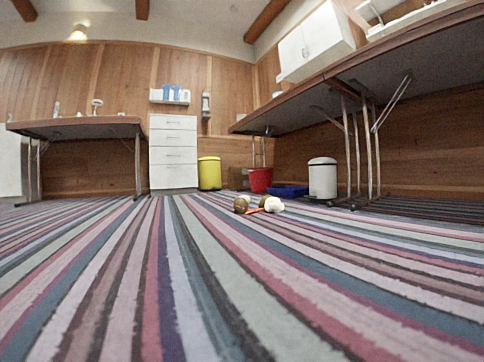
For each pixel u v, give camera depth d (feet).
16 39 2.595
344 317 0.541
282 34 6.335
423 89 2.245
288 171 6.887
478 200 1.614
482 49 0.768
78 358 0.269
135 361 0.343
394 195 3.245
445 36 0.941
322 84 2.760
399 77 2.091
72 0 3.298
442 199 2.194
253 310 0.664
